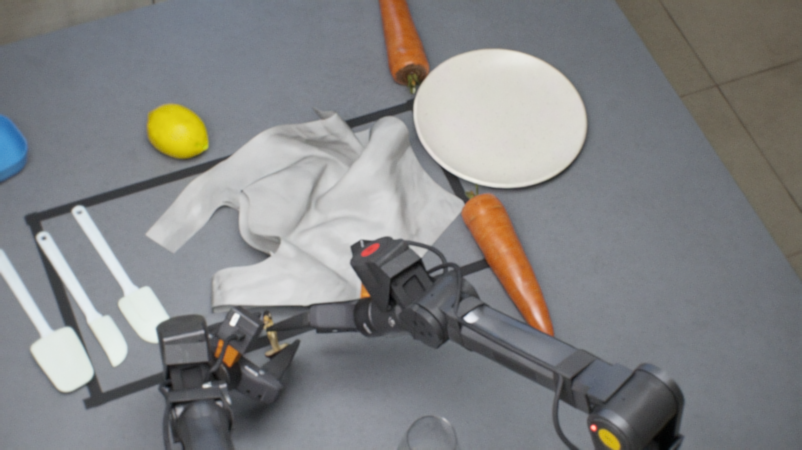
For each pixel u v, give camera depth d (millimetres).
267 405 1853
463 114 2125
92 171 2040
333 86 2151
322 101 2134
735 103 3126
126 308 1911
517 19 2248
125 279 1935
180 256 1970
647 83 2191
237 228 2001
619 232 2035
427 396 1873
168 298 1932
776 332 1958
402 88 2157
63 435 1813
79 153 2056
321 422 1844
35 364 1866
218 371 1629
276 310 1932
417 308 1563
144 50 2169
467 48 2208
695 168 2106
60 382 1837
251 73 2156
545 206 2052
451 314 1532
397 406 1863
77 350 1863
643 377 1406
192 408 1525
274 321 1922
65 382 1838
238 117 2109
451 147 2087
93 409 1835
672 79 3153
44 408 1832
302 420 1844
